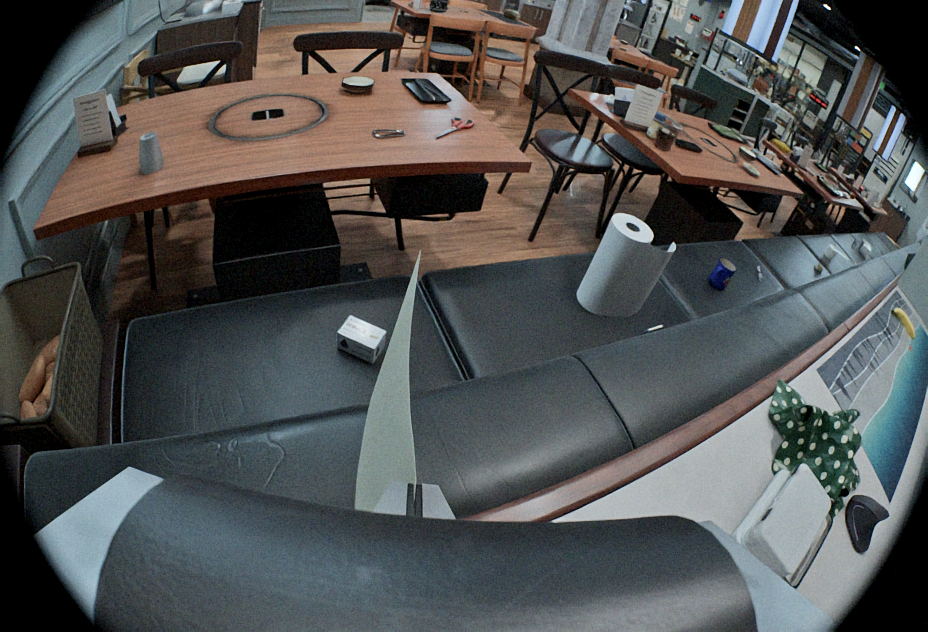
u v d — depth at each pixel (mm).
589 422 573
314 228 1335
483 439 529
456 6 3695
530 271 1353
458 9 3532
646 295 1265
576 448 543
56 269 649
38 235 697
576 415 578
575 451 540
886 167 4446
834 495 419
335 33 1523
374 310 1116
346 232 2024
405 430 165
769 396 613
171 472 397
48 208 736
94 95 808
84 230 1177
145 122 1096
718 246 1796
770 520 389
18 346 614
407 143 1194
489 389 585
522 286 1294
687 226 2140
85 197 794
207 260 1724
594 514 433
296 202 1410
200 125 1109
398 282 1210
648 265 1141
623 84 3884
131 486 60
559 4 3242
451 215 1538
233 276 1207
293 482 437
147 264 1625
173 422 776
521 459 518
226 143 1050
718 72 4686
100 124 891
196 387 847
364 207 2184
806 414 499
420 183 1308
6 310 572
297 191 1301
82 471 348
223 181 925
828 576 378
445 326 1158
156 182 881
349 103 1342
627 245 1094
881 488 502
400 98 1441
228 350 934
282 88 1378
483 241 2181
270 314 1037
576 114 3873
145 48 1689
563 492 443
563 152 2059
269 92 1339
